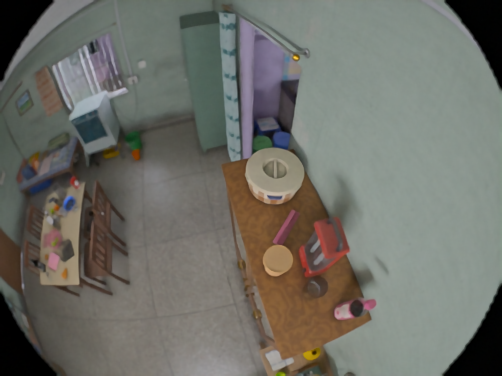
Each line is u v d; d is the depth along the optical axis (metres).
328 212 0.954
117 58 2.412
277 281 0.797
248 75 1.909
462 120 0.251
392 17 0.310
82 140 2.692
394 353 0.500
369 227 0.672
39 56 1.493
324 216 0.953
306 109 0.924
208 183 3.012
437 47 0.234
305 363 1.193
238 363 1.752
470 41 0.103
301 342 0.655
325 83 0.720
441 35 0.199
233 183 1.051
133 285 2.190
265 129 3.212
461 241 0.293
